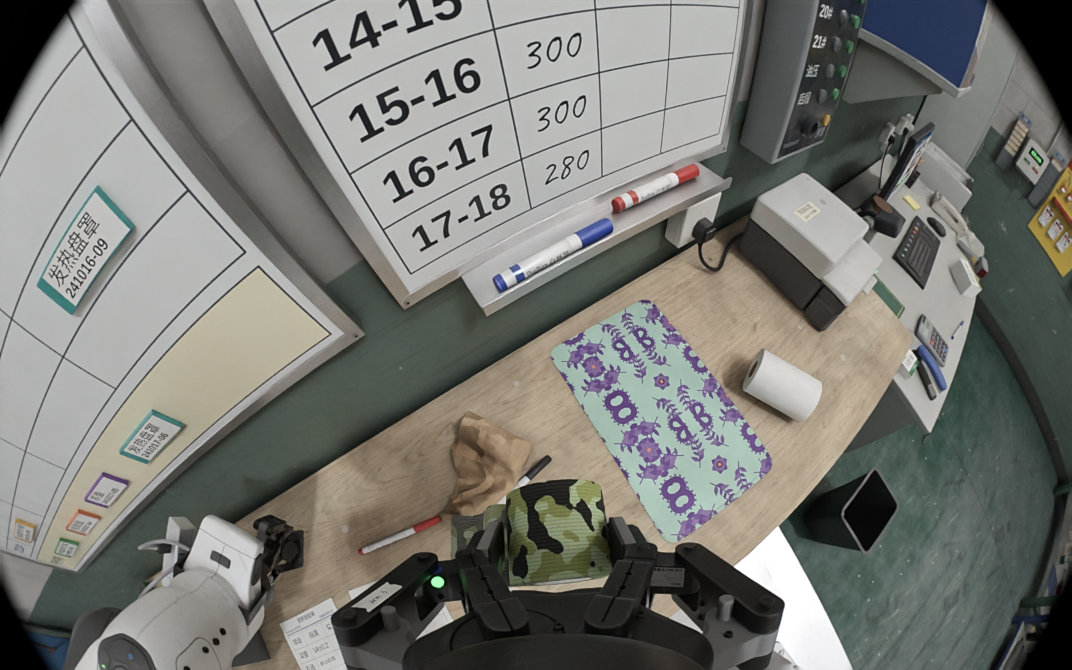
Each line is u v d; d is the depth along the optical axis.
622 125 0.309
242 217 0.185
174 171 0.128
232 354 0.260
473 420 0.473
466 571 0.105
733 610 0.078
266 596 0.235
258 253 0.216
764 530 0.374
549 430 0.488
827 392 0.439
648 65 0.258
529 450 0.466
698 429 0.454
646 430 0.466
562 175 0.329
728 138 0.395
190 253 0.175
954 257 0.671
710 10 0.218
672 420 0.466
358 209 0.245
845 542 0.809
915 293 0.648
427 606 0.114
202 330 0.222
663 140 0.352
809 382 0.389
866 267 0.418
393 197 0.255
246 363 0.278
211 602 0.152
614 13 0.200
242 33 0.096
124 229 0.118
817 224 0.428
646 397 0.487
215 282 0.205
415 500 0.466
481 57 0.196
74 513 0.177
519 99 0.240
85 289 0.112
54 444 0.128
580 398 0.501
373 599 0.088
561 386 0.516
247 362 0.279
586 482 0.174
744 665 0.066
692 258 0.590
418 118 0.213
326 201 0.220
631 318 0.549
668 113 0.320
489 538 0.147
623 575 0.098
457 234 0.321
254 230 0.198
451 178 0.270
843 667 0.300
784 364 0.409
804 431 0.422
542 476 0.460
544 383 0.522
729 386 0.475
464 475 0.462
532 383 0.525
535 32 0.195
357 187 0.230
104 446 0.192
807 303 0.487
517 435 0.492
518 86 0.230
